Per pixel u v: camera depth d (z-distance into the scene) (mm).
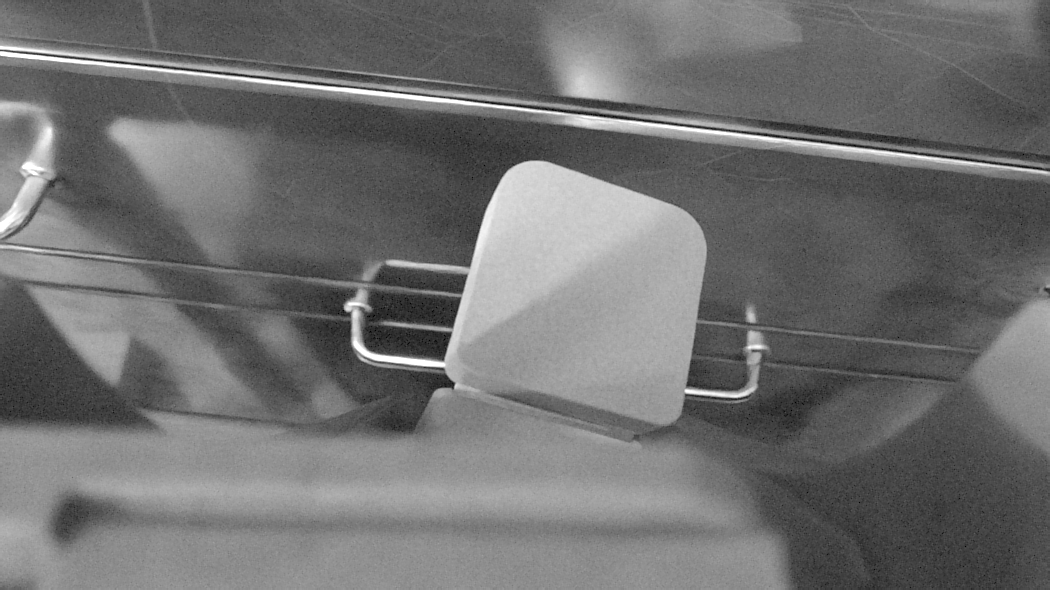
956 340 353
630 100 208
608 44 188
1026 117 199
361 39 195
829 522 68
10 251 357
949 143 220
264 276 359
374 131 234
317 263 336
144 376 563
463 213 280
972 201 240
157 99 228
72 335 476
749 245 282
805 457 96
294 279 359
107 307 415
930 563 52
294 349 458
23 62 214
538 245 130
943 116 202
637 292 132
